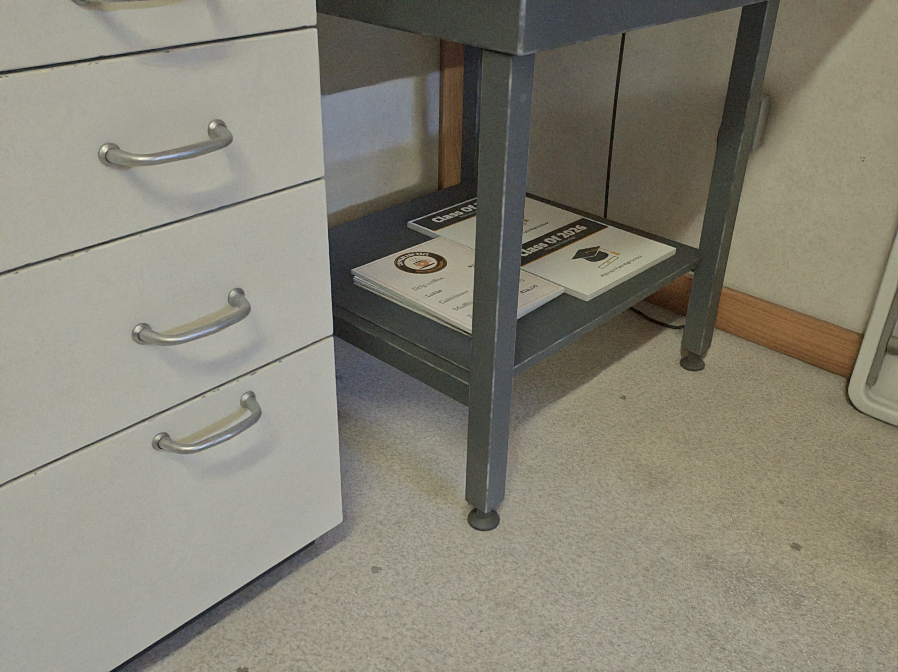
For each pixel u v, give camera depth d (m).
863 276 1.638
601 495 1.386
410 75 1.992
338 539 1.282
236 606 1.166
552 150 2.028
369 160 1.991
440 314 1.347
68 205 0.749
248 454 1.020
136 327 0.841
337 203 1.964
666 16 1.126
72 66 0.711
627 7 1.052
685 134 1.783
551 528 1.316
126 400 0.865
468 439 1.245
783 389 1.674
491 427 1.203
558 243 1.618
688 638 1.141
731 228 1.586
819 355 1.736
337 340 1.787
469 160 1.927
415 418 1.555
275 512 1.092
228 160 0.854
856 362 1.583
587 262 1.548
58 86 0.707
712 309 1.659
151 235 0.820
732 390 1.665
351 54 1.842
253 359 0.972
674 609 1.183
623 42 1.680
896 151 1.521
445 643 1.122
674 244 1.665
